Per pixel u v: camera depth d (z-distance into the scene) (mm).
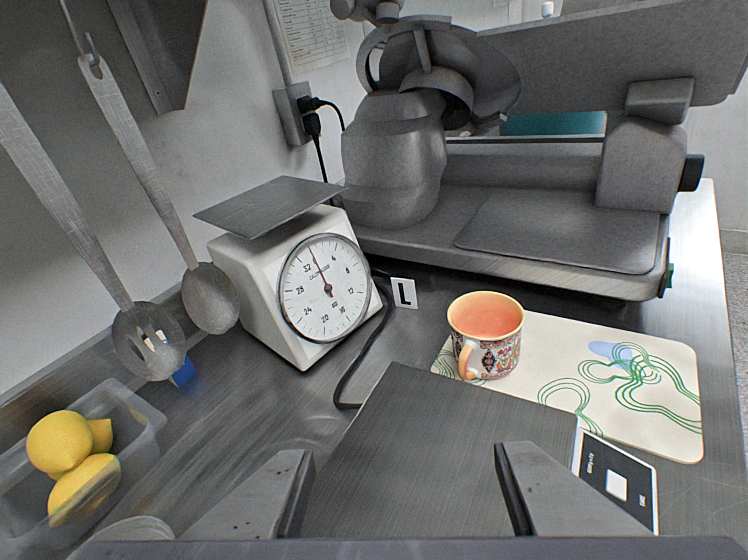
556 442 341
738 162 1801
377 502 325
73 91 515
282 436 479
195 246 699
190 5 483
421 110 690
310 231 551
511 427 360
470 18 1477
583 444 354
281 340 549
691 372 447
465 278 691
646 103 571
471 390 403
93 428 477
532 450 92
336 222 579
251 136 757
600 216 637
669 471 368
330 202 907
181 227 445
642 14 474
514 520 80
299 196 548
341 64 932
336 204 937
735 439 381
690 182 585
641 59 542
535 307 594
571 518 72
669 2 452
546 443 341
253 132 759
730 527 324
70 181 529
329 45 887
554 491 79
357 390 519
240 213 533
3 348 501
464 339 457
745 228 1918
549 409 369
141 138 394
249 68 728
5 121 310
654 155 579
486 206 745
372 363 556
